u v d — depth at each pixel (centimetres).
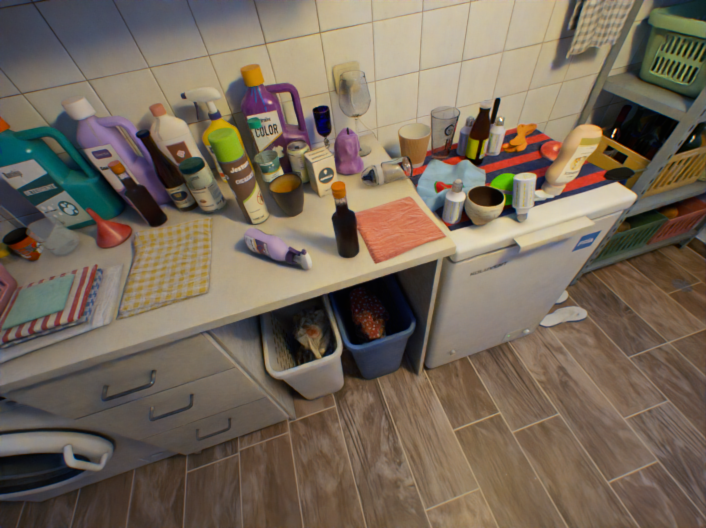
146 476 125.6
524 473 113.8
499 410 128.3
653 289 156.9
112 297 69.3
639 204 128.0
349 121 103.8
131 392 69.9
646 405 124.0
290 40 82.9
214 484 121.4
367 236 74.7
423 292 96.7
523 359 140.8
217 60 81.3
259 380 97.2
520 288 104.9
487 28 95.5
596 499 107.1
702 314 145.9
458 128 118.4
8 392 63.3
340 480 118.1
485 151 97.1
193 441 112.0
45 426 83.9
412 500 112.0
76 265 79.3
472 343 130.3
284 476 120.8
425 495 112.6
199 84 84.0
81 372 65.5
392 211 79.0
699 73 96.8
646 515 103.3
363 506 112.3
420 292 99.7
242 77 78.7
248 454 127.0
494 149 100.2
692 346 137.0
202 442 115.3
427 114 110.4
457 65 100.9
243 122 94.2
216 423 106.4
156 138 81.2
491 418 126.6
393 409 132.6
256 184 76.3
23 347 62.4
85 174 84.5
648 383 129.1
